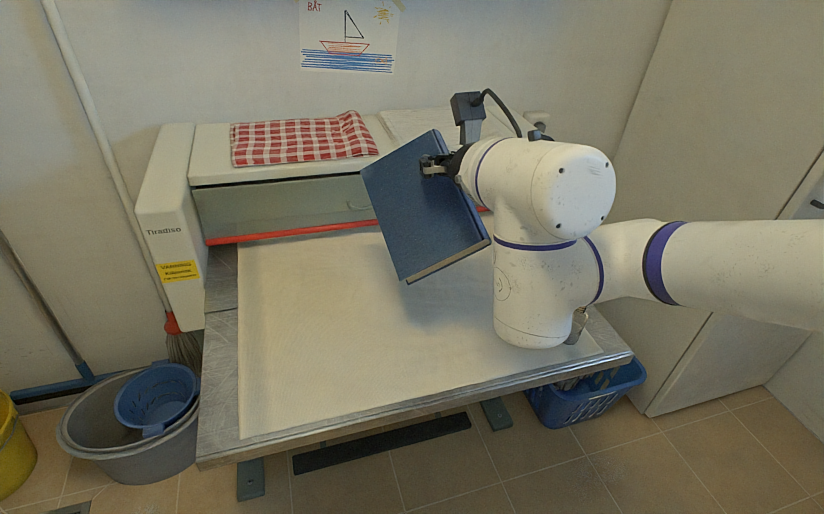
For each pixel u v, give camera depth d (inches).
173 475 55.56
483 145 22.59
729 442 64.20
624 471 59.85
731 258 16.33
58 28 35.21
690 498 57.57
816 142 39.88
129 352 60.07
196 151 38.61
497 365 31.81
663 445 63.17
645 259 19.98
